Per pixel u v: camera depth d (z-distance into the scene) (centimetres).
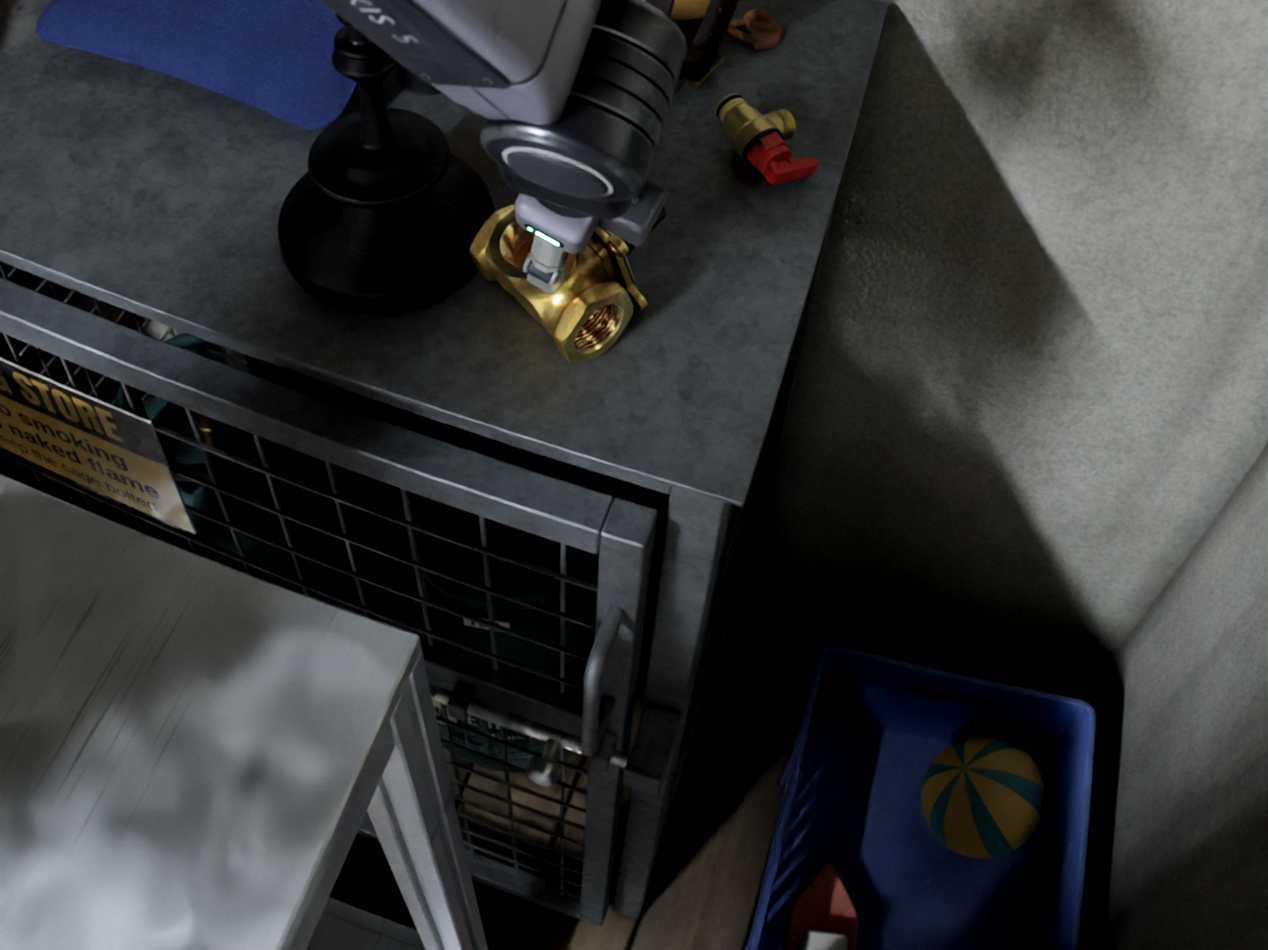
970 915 116.2
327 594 81.0
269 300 67.3
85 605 55.5
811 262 71.5
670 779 88.9
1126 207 98.9
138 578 57.1
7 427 83.1
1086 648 139.6
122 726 50.8
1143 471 117.3
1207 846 90.6
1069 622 137.3
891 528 136.4
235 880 45.8
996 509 128.3
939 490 129.3
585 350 64.3
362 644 55.3
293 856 46.9
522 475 63.7
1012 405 117.6
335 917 102.8
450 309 67.6
